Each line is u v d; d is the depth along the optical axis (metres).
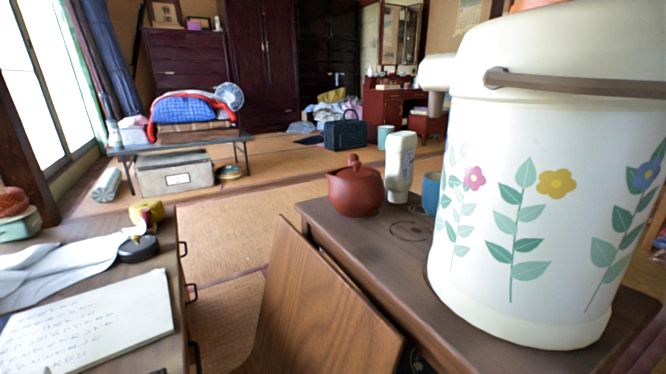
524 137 0.220
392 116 3.157
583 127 0.198
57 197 1.812
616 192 0.209
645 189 0.211
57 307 0.467
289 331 0.562
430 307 0.321
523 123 0.218
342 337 0.419
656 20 0.170
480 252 0.270
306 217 0.551
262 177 2.193
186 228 1.448
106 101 1.653
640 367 0.715
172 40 3.319
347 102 4.089
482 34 0.236
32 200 1.384
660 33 0.171
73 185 2.098
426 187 0.515
